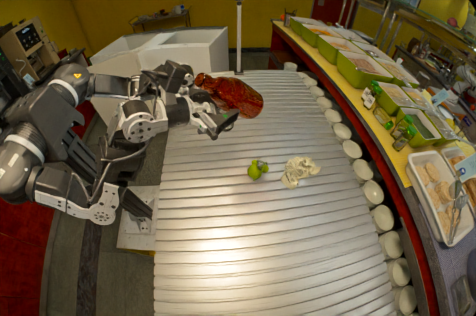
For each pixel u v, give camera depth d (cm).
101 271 104.4
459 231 31.7
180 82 25.4
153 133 27.7
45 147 26.7
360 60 84.1
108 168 24.4
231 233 53.7
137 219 78.8
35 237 88.6
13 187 17.7
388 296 37.5
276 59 181.0
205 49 113.1
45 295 80.9
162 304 40.7
